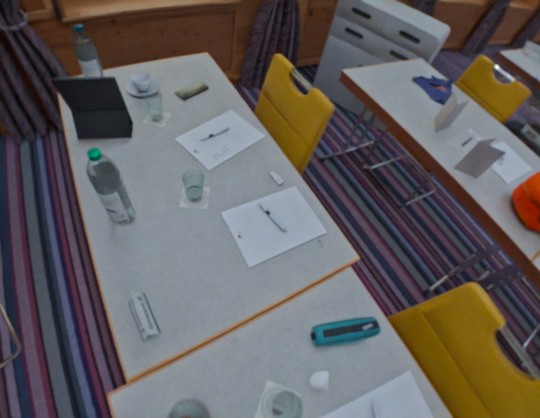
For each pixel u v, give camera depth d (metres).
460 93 1.669
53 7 1.441
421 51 1.909
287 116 1.187
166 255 0.826
